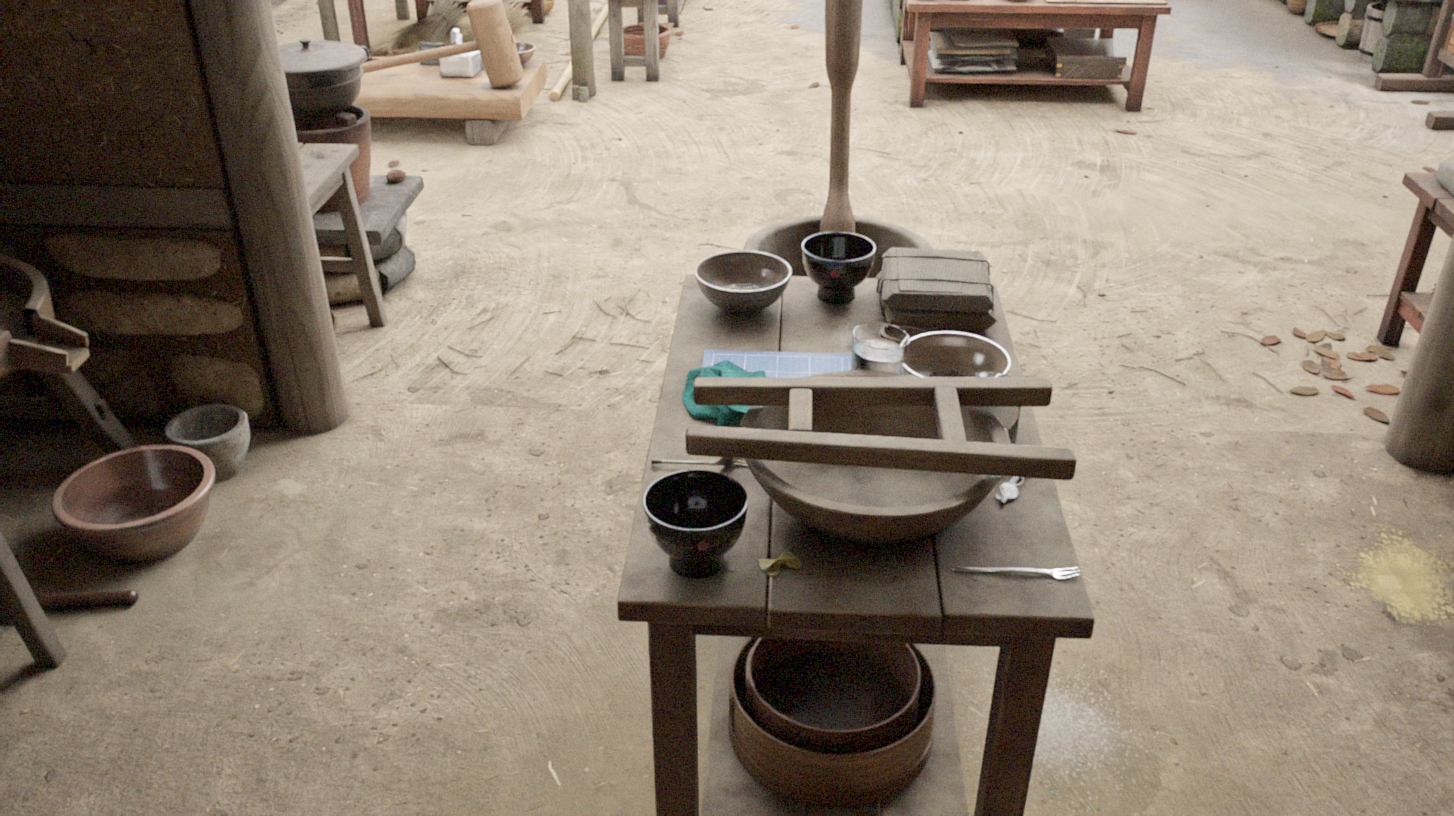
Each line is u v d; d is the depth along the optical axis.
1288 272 3.592
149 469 2.559
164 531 2.375
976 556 1.482
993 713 1.553
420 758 1.993
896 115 4.850
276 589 2.358
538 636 2.243
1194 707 2.090
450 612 2.300
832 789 1.691
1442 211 2.859
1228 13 6.275
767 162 4.391
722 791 1.732
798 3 6.465
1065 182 4.219
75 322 2.722
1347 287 3.505
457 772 1.967
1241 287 3.505
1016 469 1.428
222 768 1.975
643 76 5.314
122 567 2.416
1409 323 3.087
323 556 2.445
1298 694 2.116
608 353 3.170
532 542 2.484
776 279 2.067
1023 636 1.404
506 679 2.148
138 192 2.557
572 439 2.815
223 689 2.127
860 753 1.661
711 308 2.055
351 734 2.038
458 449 2.780
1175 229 3.867
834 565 1.467
